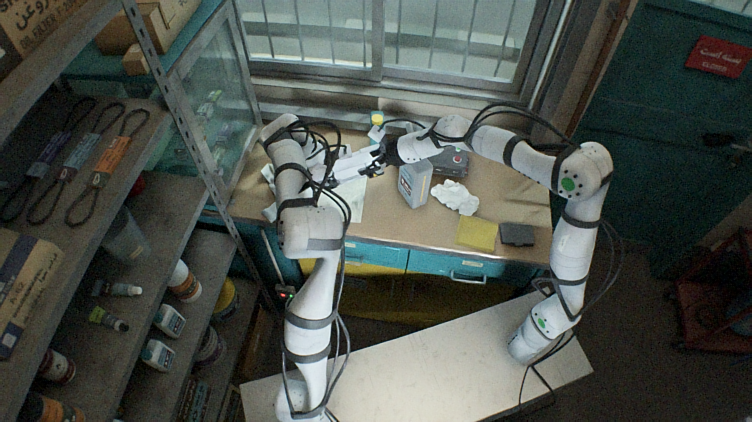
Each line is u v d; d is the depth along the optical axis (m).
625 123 1.646
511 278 1.474
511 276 1.462
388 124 1.608
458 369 1.209
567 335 1.259
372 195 1.477
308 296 0.772
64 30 0.626
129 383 1.166
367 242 1.407
